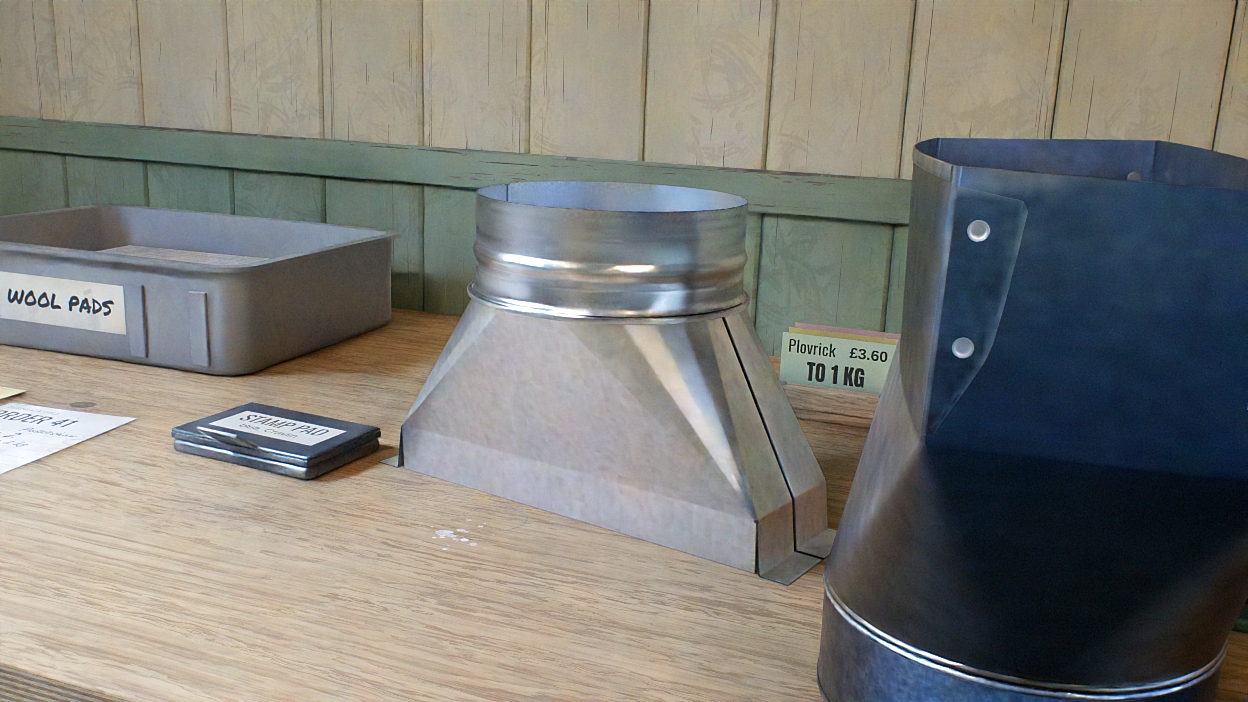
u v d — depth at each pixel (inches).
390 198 46.86
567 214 23.03
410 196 46.49
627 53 41.93
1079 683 15.88
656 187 28.53
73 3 50.75
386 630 20.67
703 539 24.11
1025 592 14.81
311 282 39.13
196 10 48.48
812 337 34.36
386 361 39.12
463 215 45.77
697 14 40.70
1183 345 12.62
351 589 22.21
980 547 14.44
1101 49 36.23
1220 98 35.80
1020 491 13.63
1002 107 37.63
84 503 25.92
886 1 38.27
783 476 24.62
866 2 38.51
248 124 48.70
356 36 45.91
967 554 14.58
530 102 43.83
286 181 48.56
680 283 23.62
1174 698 16.30
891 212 39.36
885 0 38.28
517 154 44.12
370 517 25.73
